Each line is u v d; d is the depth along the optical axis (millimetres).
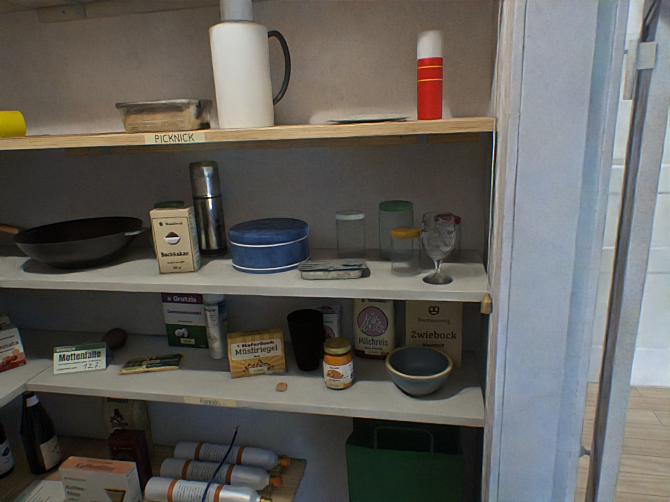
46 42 1262
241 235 1069
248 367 1181
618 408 805
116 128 1291
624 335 771
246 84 1005
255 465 1396
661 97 667
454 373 1160
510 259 766
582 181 724
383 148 1168
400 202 1135
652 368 3109
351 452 1240
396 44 1097
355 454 1239
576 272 763
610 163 710
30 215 1424
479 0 1040
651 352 3081
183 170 1287
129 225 1339
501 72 755
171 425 1543
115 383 1188
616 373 792
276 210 1267
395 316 1230
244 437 1498
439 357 1125
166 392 1137
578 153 703
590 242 746
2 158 1388
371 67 1122
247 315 1374
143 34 1206
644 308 3017
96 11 1191
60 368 1246
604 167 713
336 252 1221
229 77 1001
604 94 686
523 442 851
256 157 1237
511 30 692
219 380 1179
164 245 1087
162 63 1217
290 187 1242
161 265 1100
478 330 1250
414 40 1088
